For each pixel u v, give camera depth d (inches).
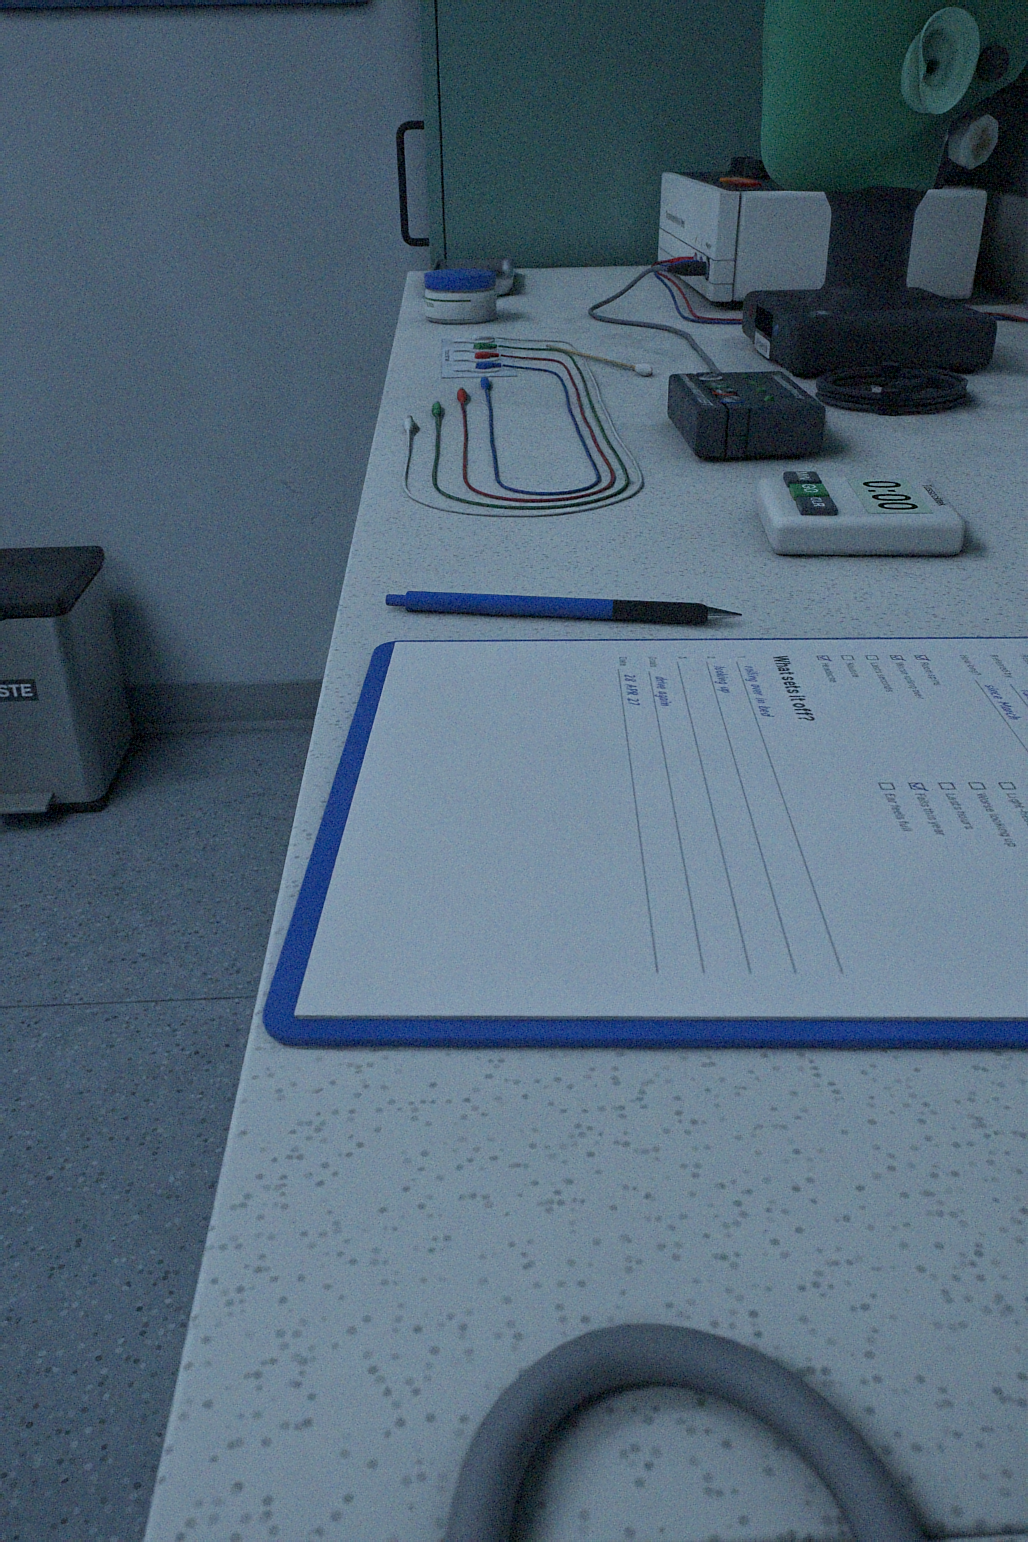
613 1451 7.57
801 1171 9.51
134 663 95.21
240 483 89.06
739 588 20.69
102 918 75.54
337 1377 8.04
